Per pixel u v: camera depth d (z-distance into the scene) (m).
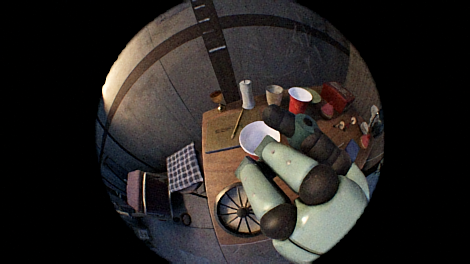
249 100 0.371
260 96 0.443
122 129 0.314
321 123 0.292
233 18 0.156
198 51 0.246
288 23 0.164
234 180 0.251
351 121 0.233
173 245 0.327
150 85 0.263
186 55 0.242
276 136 0.193
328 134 0.260
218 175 0.267
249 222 0.172
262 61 0.338
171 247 0.291
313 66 0.358
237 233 0.152
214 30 0.190
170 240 0.371
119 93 0.162
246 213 0.152
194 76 0.326
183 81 0.325
